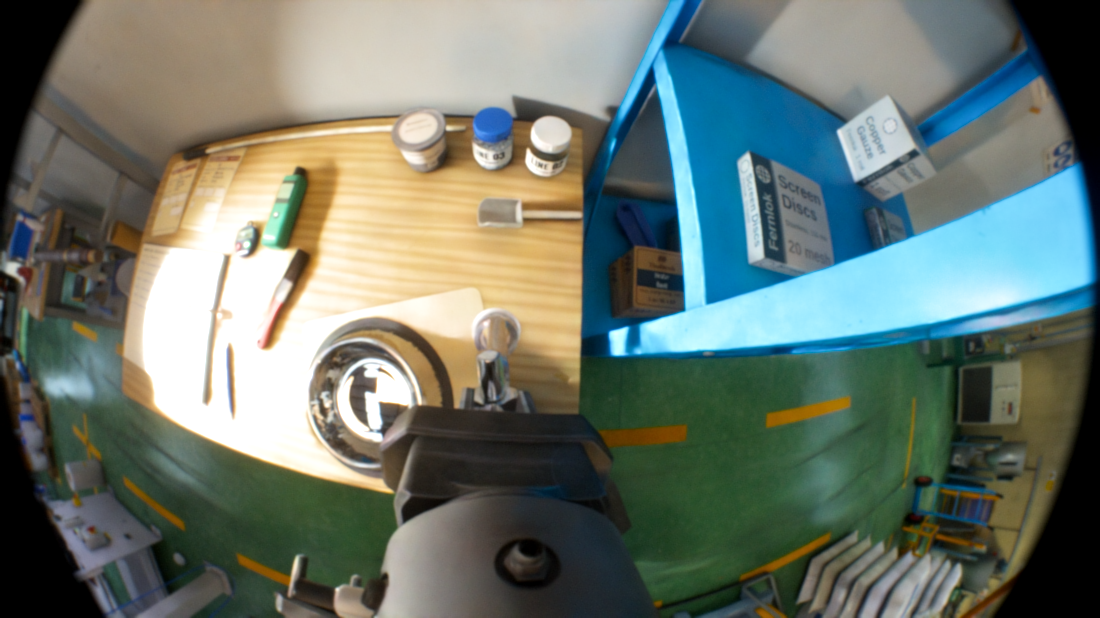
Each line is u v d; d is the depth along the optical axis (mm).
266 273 430
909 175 268
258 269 429
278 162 470
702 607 1147
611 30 356
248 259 428
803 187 281
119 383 848
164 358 342
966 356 1328
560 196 524
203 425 350
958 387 1916
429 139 431
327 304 439
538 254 499
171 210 407
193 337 368
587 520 79
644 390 1365
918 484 1405
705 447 1346
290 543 966
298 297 433
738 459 1353
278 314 422
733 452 1357
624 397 1347
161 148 405
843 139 354
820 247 267
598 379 1349
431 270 473
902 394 1639
